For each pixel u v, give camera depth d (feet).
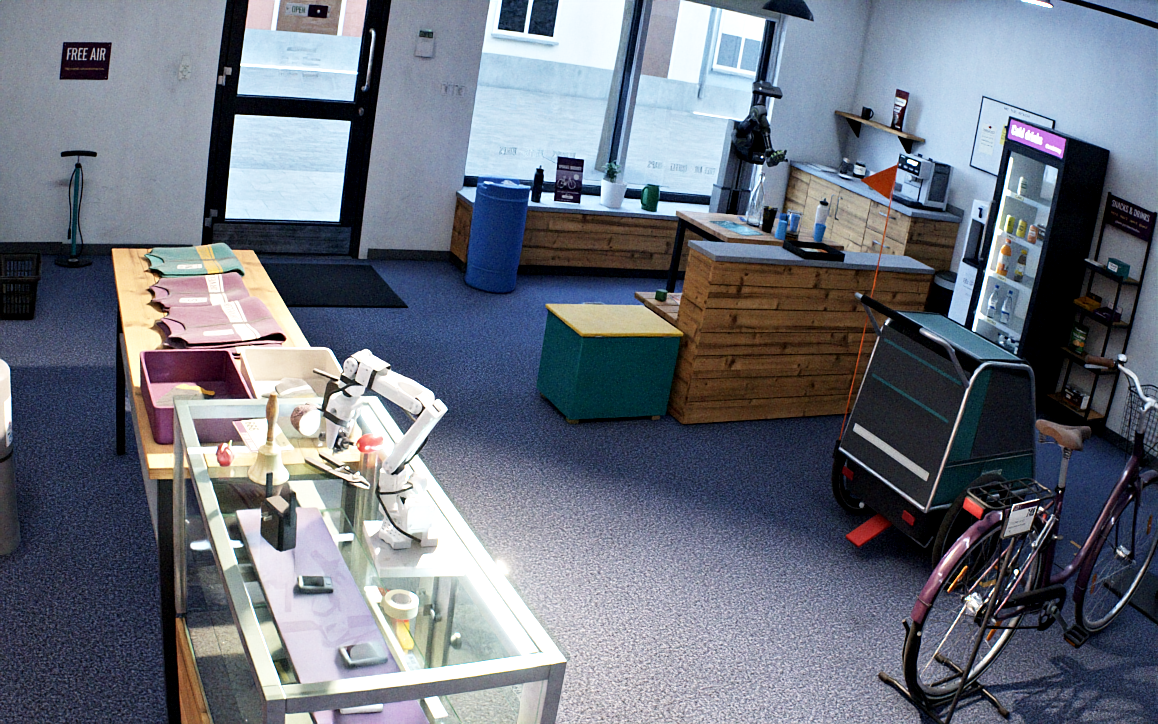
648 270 25.746
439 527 6.155
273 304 11.343
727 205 23.337
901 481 13.433
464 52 22.489
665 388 17.284
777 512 15.030
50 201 19.016
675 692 10.597
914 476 13.254
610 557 13.019
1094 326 21.248
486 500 13.808
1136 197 20.050
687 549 13.555
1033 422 13.725
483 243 21.979
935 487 12.933
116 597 9.968
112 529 11.119
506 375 18.103
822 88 27.576
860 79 27.991
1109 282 20.839
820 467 16.847
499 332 20.095
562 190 24.255
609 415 16.909
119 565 10.512
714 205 23.345
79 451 12.547
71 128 18.773
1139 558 15.355
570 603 11.870
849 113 28.025
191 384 8.940
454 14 22.074
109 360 15.360
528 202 23.694
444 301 21.223
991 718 10.771
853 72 27.927
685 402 17.353
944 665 11.758
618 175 25.636
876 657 11.765
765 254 17.336
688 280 17.274
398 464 5.833
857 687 11.128
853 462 14.307
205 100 20.058
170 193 20.324
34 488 11.415
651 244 25.383
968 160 24.611
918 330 12.322
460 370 17.917
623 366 16.722
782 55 26.584
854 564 13.897
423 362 17.935
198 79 19.834
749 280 17.120
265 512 5.617
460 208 23.375
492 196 21.679
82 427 13.161
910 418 13.453
